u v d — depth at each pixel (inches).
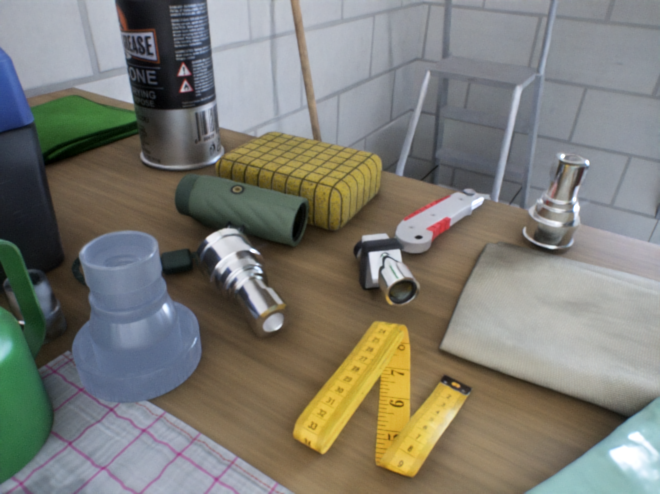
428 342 14.23
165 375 12.05
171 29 20.27
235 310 15.12
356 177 19.21
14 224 14.80
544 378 12.70
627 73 71.19
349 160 20.18
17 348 9.86
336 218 18.63
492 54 79.52
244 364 13.28
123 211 20.01
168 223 19.34
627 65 70.75
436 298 15.95
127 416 11.71
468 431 11.74
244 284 14.24
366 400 12.41
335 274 16.87
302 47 50.24
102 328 11.65
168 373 12.09
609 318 14.99
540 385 12.79
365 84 73.04
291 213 17.10
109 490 10.18
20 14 31.06
